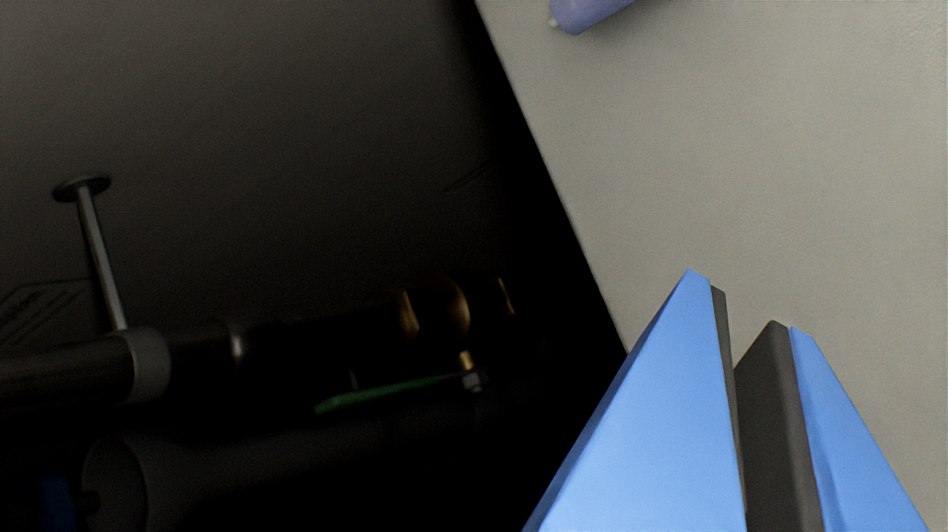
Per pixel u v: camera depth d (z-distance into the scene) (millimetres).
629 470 84
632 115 300
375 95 618
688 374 100
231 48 516
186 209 669
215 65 525
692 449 90
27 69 472
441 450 1575
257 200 696
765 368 115
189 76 526
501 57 328
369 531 1652
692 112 290
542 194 901
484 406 1095
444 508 1568
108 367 534
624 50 303
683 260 290
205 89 543
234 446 921
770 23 278
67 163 561
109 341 545
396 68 597
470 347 685
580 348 1442
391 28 554
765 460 104
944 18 252
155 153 586
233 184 660
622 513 79
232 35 506
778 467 101
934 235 252
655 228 295
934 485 250
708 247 286
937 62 253
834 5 268
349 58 567
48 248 649
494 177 819
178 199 651
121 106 529
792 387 110
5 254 635
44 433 1025
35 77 479
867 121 262
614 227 302
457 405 1079
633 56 301
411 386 645
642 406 92
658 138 295
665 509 81
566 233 1041
